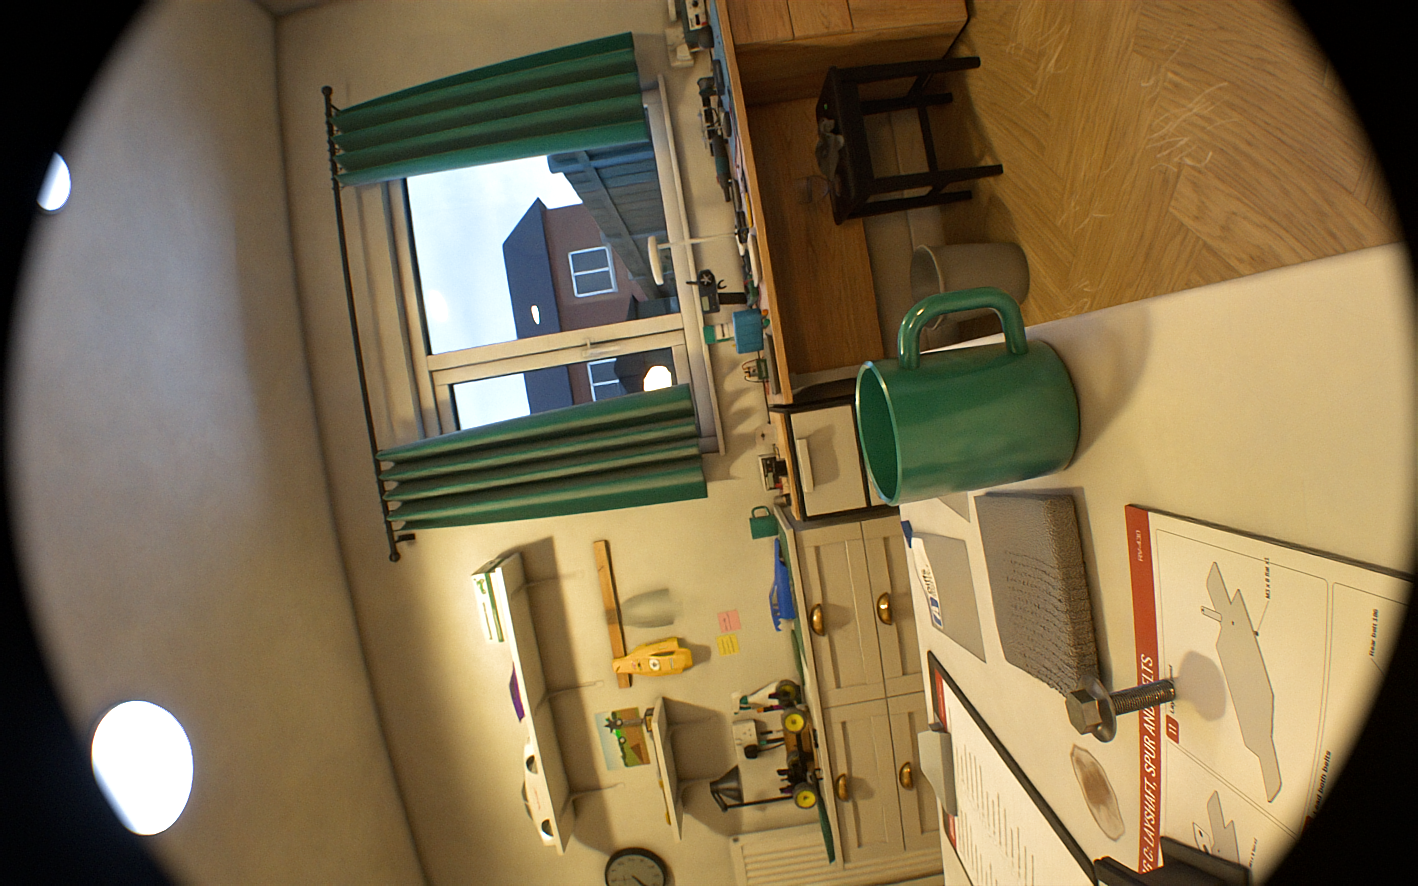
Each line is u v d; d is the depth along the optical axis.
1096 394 0.283
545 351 2.340
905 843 1.887
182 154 1.699
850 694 1.868
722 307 2.258
